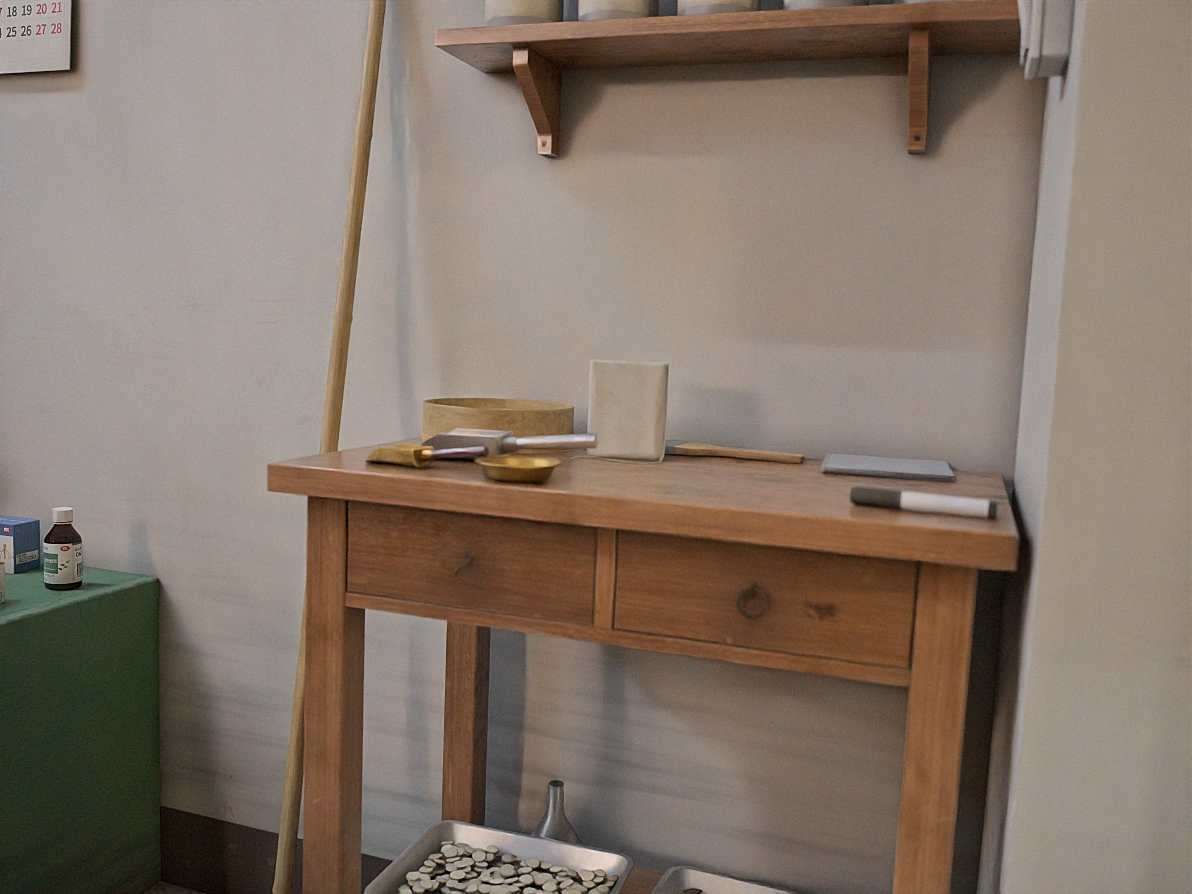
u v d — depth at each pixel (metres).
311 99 1.626
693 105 1.432
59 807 1.623
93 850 1.697
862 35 1.252
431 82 1.557
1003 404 1.335
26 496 1.887
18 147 1.827
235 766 1.783
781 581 1.009
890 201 1.359
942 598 0.957
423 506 1.091
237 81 1.668
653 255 1.469
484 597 1.114
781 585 1.009
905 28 1.215
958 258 1.338
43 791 1.592
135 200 1.753
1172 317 0.821
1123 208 0.826
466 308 1.569
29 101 1.810
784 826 1.476
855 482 1.195
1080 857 0.877
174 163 1.720
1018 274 1.316
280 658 1.734
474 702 1.523
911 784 0.980
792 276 1.408
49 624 1.581
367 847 1.709
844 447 1.405
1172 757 0.848
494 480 1.093
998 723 1.235
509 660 1.595
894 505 1.012
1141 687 0.851
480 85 1.532
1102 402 0.843
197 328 1.733
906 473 1.240
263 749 1.761
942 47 1.286
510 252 1.539
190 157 1.709
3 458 1.898
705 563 1.032
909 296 1.361
